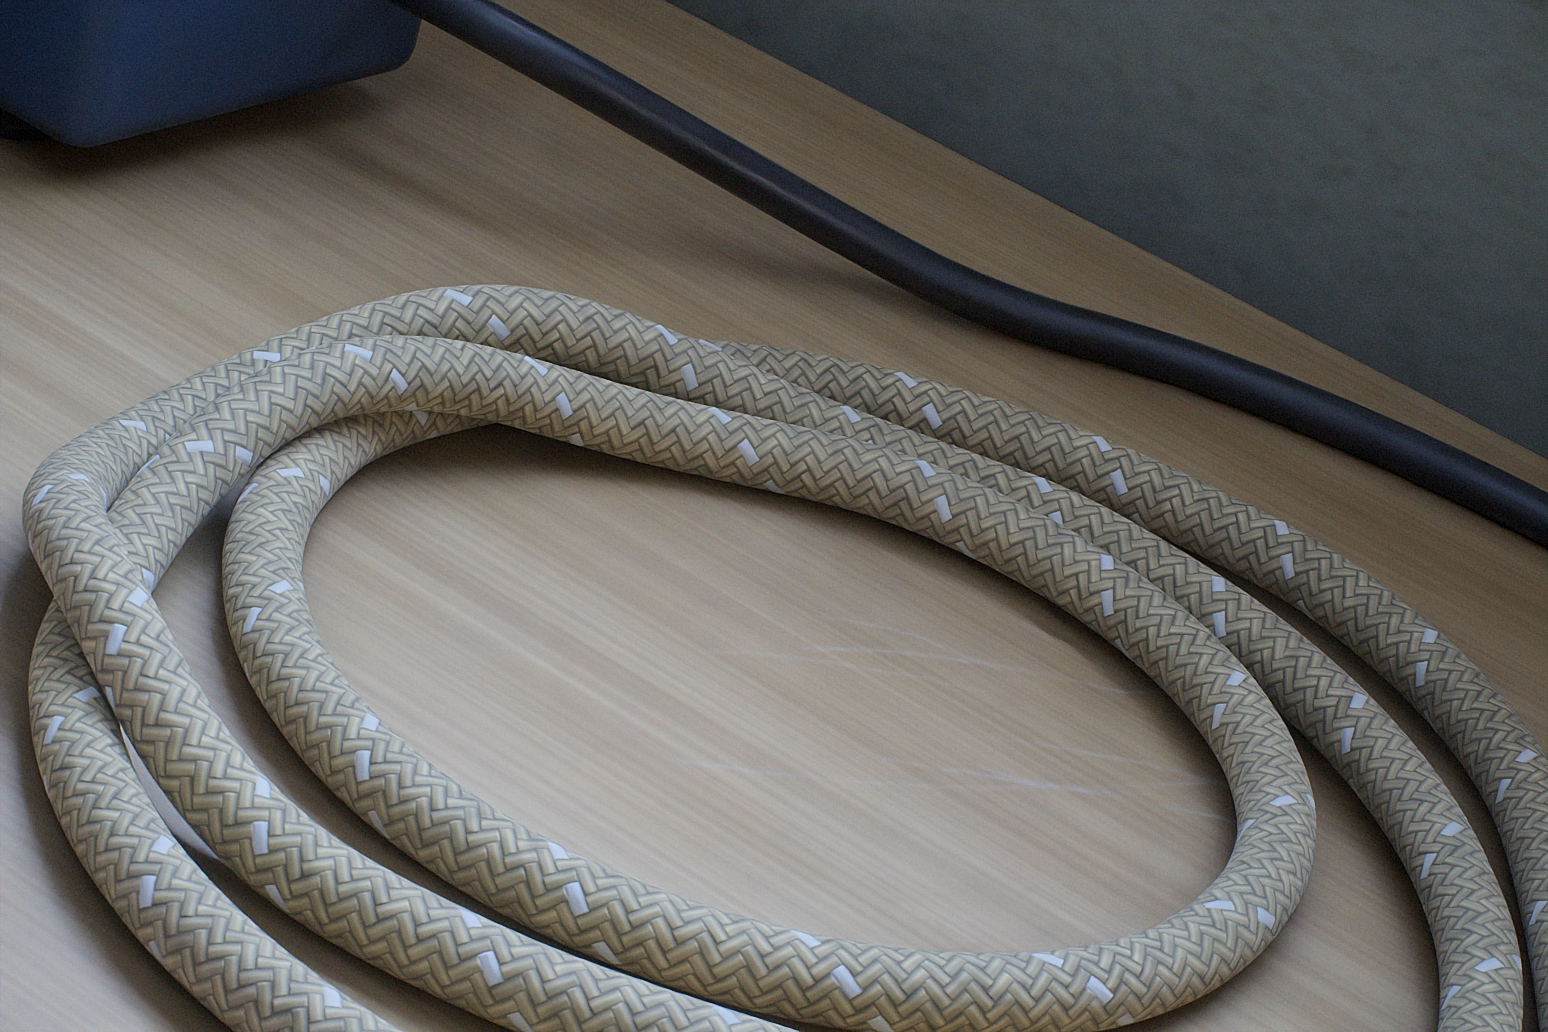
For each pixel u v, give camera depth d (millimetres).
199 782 471
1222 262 724
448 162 666
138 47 614
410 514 561
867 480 587
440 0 642
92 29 607
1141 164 728
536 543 563
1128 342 659
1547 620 624
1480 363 700
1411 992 521
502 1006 458
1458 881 526
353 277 620
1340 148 705
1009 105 740
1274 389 657
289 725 497
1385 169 702
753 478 589
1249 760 542
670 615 555
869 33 753
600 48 725
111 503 526
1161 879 529
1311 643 573
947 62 745
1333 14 700
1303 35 704
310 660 501
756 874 505
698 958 473
